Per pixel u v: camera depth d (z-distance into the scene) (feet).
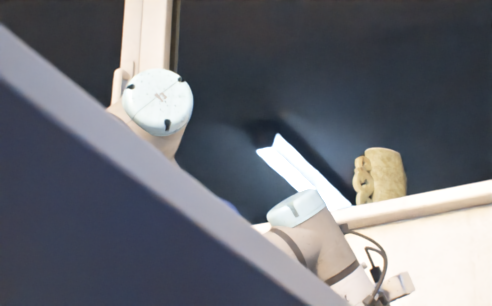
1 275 2.080
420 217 5.050
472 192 4.875
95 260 2.005
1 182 1.714
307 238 3.844
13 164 1.658
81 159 1.641
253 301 2.195
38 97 1.509
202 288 2.131
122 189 1.733
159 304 2.216
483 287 4.775
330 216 3.919
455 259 4.888
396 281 4.093
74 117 1.581
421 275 4.930
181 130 3.995
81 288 2.138
